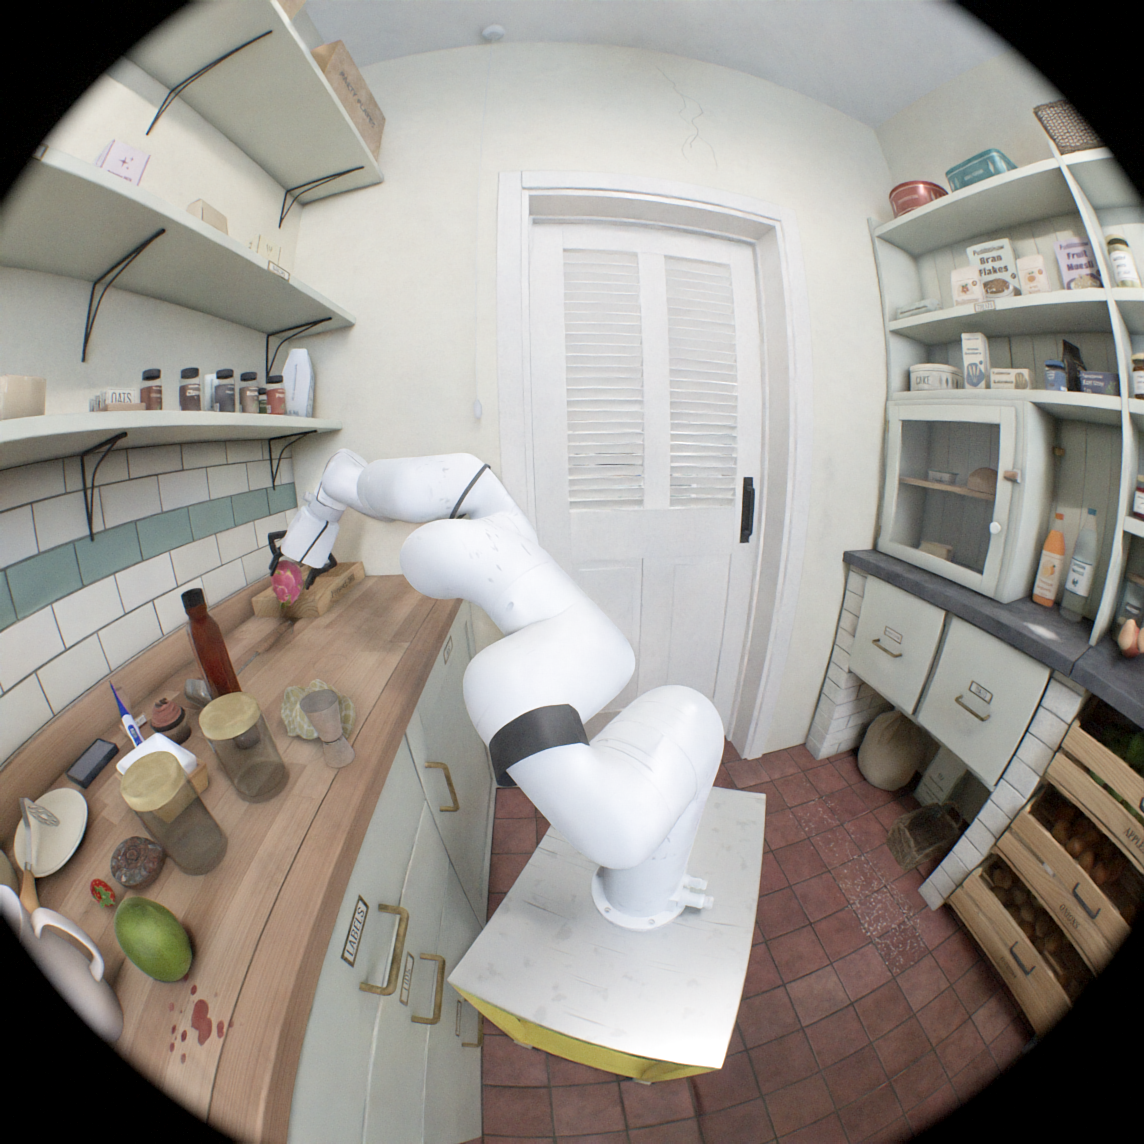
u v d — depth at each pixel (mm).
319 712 351
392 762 439
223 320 597
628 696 1495
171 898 141
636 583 1377
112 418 254
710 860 419
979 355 688
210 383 539
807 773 1302
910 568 999
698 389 1227
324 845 269
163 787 178
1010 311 496
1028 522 604
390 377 967
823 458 1135
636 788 226
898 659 959
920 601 880
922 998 290
